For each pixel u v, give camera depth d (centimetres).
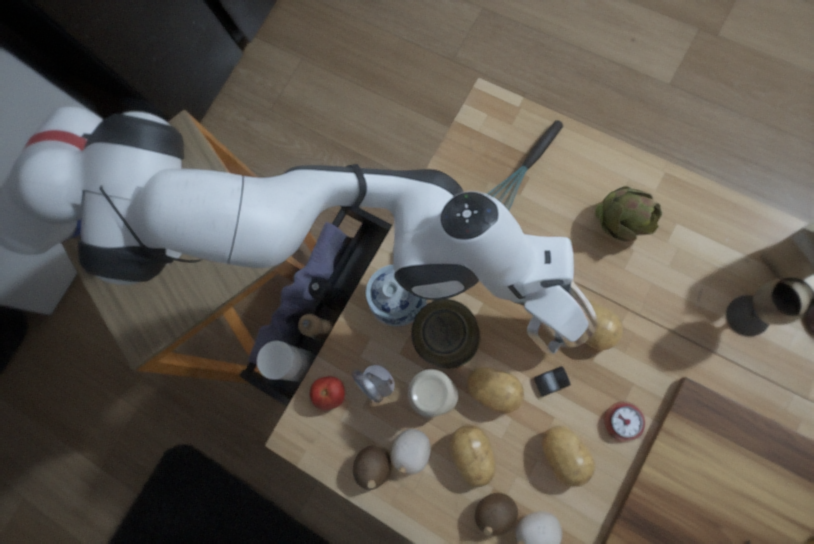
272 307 225.7
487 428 118.2
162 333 135.0
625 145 125.1
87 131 104.4
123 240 79.8
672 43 223.5
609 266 120.9
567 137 127.3
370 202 91.1
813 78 213.5
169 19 202.1
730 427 109.3
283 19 249.6
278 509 209.6
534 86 228.0
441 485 117.4
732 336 115.0
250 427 218.0
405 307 118.1
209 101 237.6
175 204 74.6
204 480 215.6
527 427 117.2
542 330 120.4
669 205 121.5
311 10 248.5
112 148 79.7
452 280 84.4
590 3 231.3
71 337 235.2
